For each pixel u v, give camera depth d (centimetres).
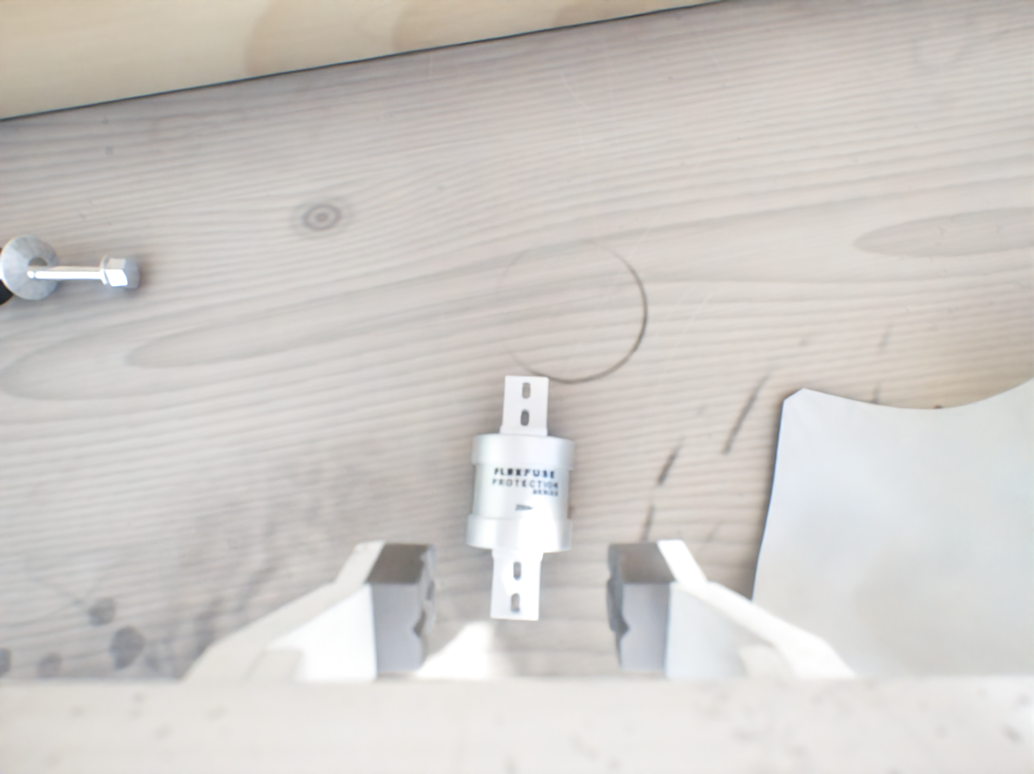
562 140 19.0
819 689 5.6
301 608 8.2
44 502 16.2
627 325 17.4
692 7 20.2
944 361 17.1
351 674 8.7
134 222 18.3
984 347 17.2
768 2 20.2
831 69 19.6
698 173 18.6
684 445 16.5
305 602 8.3
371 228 18.2
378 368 17.1
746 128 19.0
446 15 18.4
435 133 19.0
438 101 19.3
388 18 18.1
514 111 19.2
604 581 15.7
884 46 19.8
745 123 19.1
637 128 19.1
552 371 17.1
